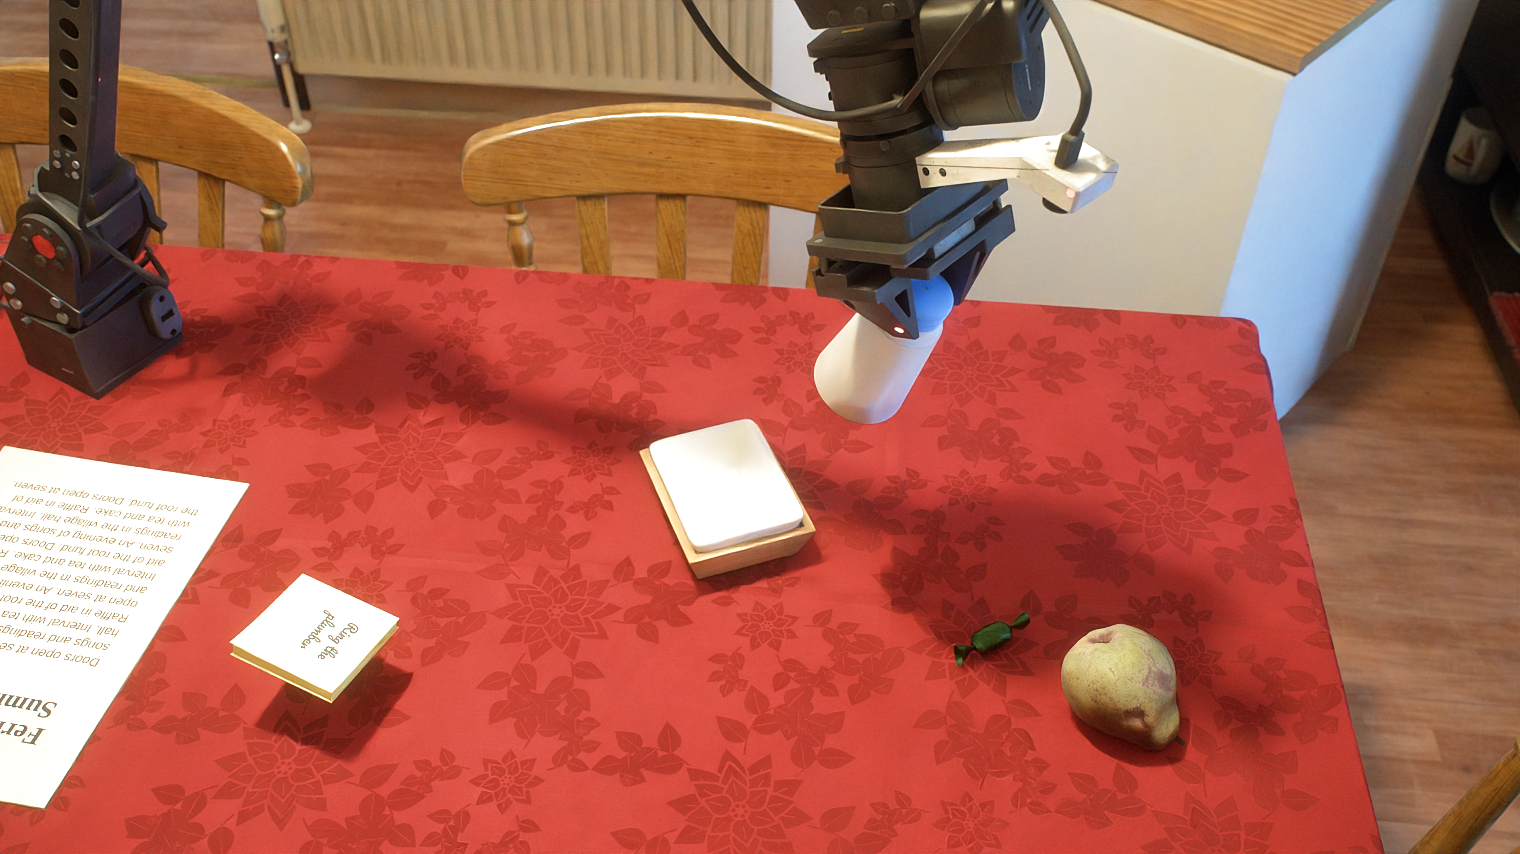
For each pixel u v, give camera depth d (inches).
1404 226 106.33
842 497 44.34
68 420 46.68
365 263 53.04
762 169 54.04
